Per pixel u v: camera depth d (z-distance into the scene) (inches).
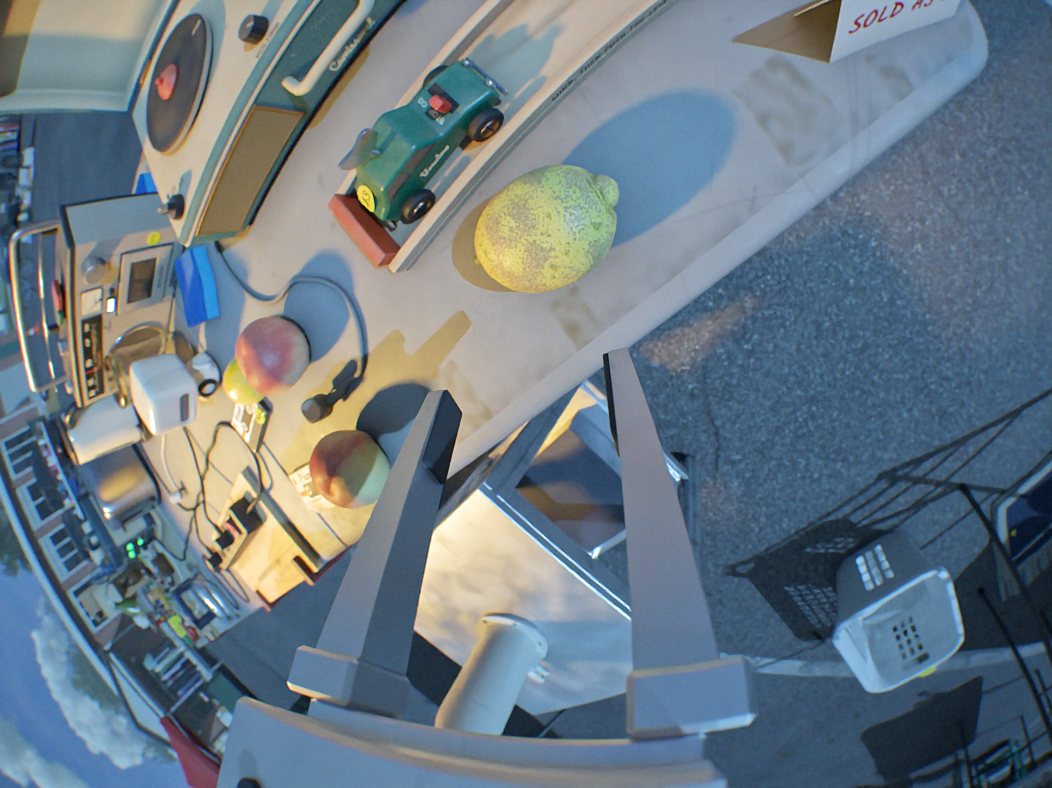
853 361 32.78
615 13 7.86
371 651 3.11
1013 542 27.09
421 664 82.11
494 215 8.84
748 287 34.55
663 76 8.46
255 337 13.38
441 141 9.44
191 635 70.43
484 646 21.51
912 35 5.04
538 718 75.60
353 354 15.18
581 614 20.98
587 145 9.85
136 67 9.97
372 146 8.72
